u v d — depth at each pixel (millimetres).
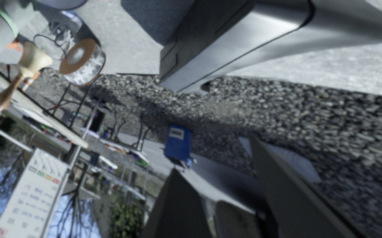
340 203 1693
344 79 159
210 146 2187
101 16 245
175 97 1718
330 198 1716
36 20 326
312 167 1484
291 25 87
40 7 293
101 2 228
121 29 245
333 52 147
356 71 151
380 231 1683
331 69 157
